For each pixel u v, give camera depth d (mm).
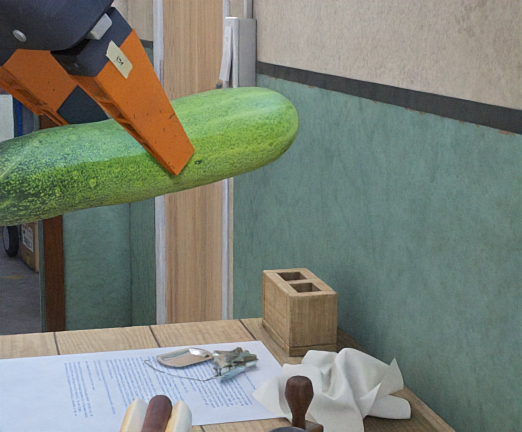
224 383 1100
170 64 2513
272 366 1154
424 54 1026
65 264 3266
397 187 1106
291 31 1469
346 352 1020
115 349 1209
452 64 965
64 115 475
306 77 1405
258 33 1648
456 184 965
